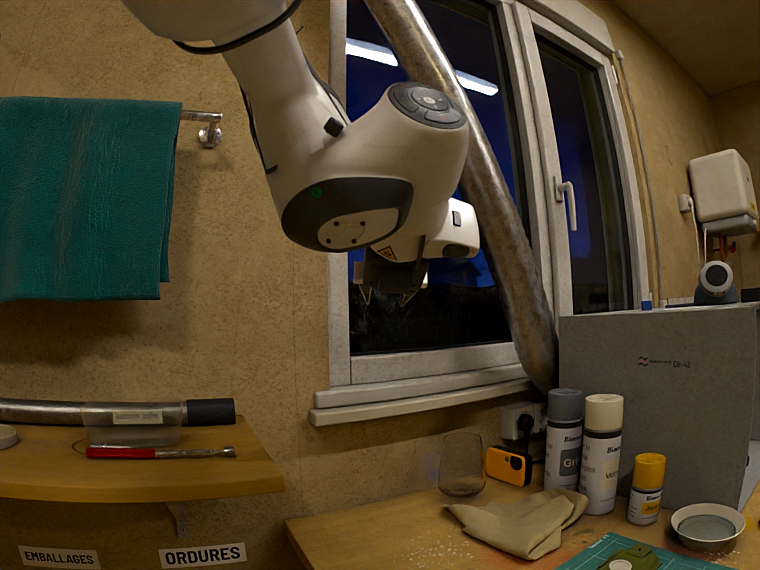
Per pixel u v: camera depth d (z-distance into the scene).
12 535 0.393
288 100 0.343
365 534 0.557
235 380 0.607
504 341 0.932
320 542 0.531
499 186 0.718
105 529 0.476
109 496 0.287
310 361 0.666
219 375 0.597
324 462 0.657
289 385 0.645
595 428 0.549
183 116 0.528
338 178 0.301
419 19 0.671
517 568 0.427
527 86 1.038
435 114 0.299
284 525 0.593
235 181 0.636
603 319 0.650
